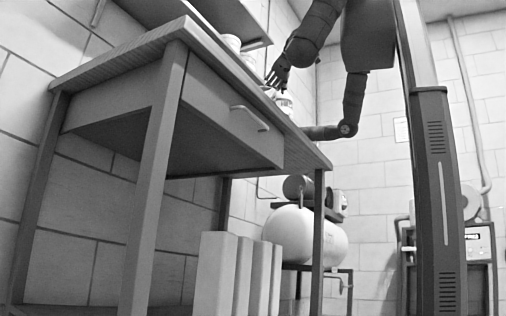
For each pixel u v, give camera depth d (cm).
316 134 146.8
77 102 87.9
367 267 244.2
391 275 232.4
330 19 88.1
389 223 247.0
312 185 176.6
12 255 76.2
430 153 78.8
